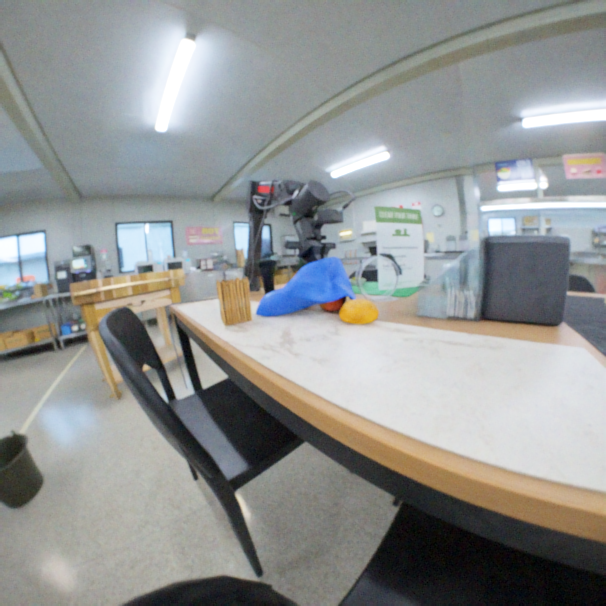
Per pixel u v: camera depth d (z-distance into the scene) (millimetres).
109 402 999
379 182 3900
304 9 564
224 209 4318
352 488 549
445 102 1300
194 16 496
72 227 2172
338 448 143
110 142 1401
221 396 560
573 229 2515
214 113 1541
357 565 278
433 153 2427
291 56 970
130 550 243
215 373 1512
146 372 1485
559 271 160
